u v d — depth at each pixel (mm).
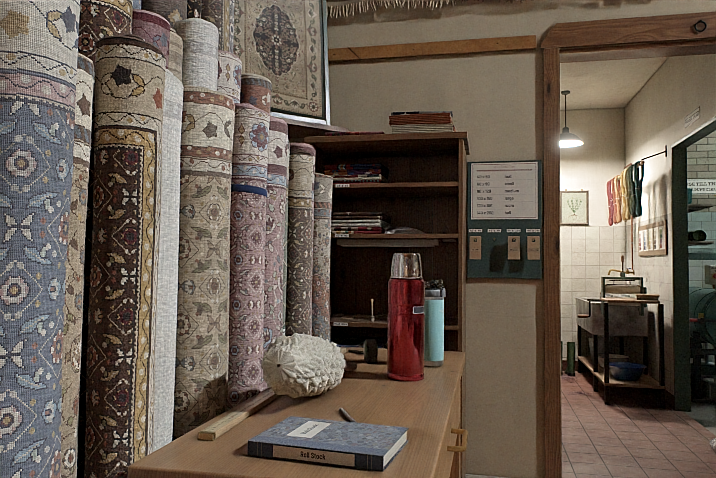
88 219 1137
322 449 850
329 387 1258
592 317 5715
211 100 1195
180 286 1170
